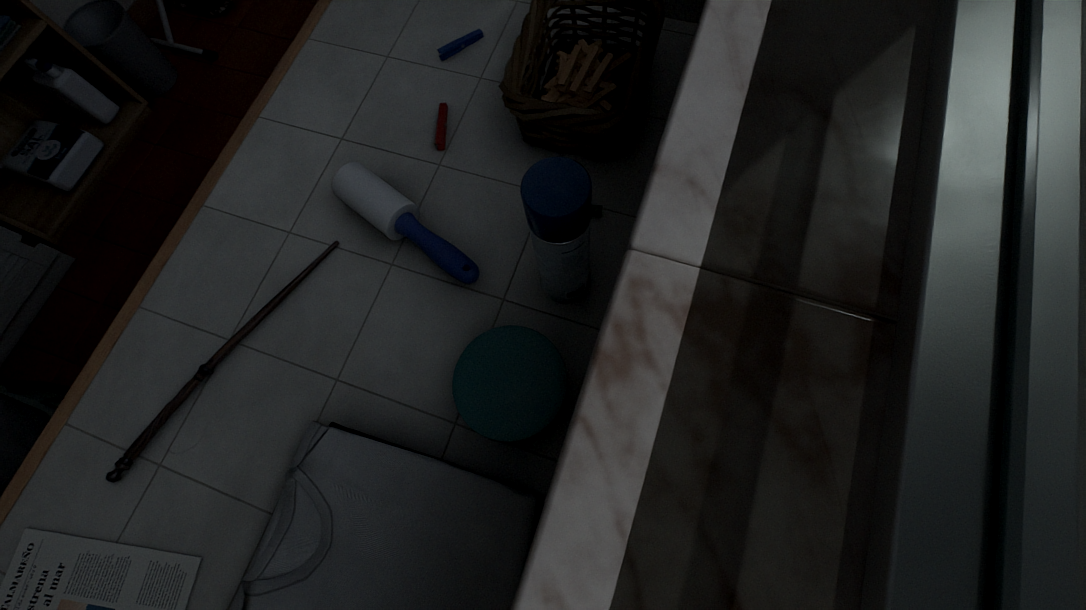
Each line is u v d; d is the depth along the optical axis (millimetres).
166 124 1902
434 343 575
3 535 539
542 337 505
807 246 239
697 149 262
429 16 751
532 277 594
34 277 1573
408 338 580
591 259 595
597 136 589
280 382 574
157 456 556
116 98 1861
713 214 249
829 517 199
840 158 254
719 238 244
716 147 262
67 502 546
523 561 449
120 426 571
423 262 612
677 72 680
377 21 756
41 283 1648
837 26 282
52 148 1695
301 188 663
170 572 511
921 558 177
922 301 208
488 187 641
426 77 711
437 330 580
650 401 220
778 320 228
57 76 1638
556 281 517
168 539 525
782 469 207
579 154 647
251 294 615
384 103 701
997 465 185
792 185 251
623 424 218
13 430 1270
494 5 749
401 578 458
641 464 212
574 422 220
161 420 557
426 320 585
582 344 561
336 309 599
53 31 1554
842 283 232
